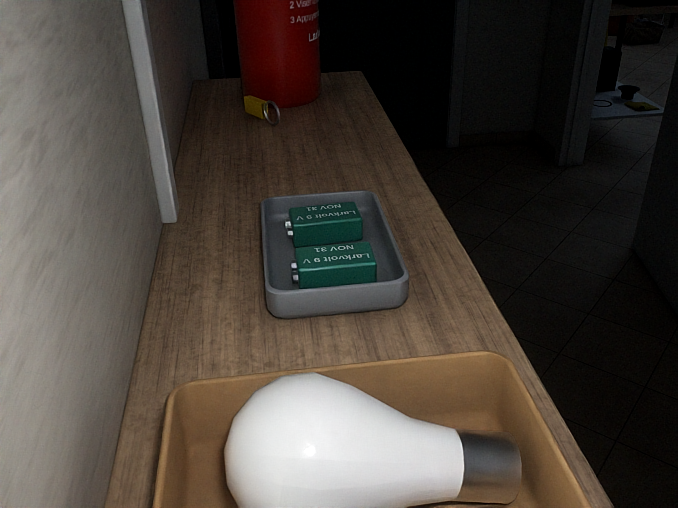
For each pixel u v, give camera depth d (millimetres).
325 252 387
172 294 390
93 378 266
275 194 504
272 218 459
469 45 3910
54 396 220
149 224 419
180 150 584
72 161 263
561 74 3795
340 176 530
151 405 311
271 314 371
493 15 3840
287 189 511
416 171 535
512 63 4001
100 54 326
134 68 410
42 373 210
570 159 3909
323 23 3735
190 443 277
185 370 332
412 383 280
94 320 275
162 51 544
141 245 387
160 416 304
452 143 4203
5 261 189
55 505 212
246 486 218
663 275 2764
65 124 258
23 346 197
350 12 3719
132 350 340
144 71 411
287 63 652
